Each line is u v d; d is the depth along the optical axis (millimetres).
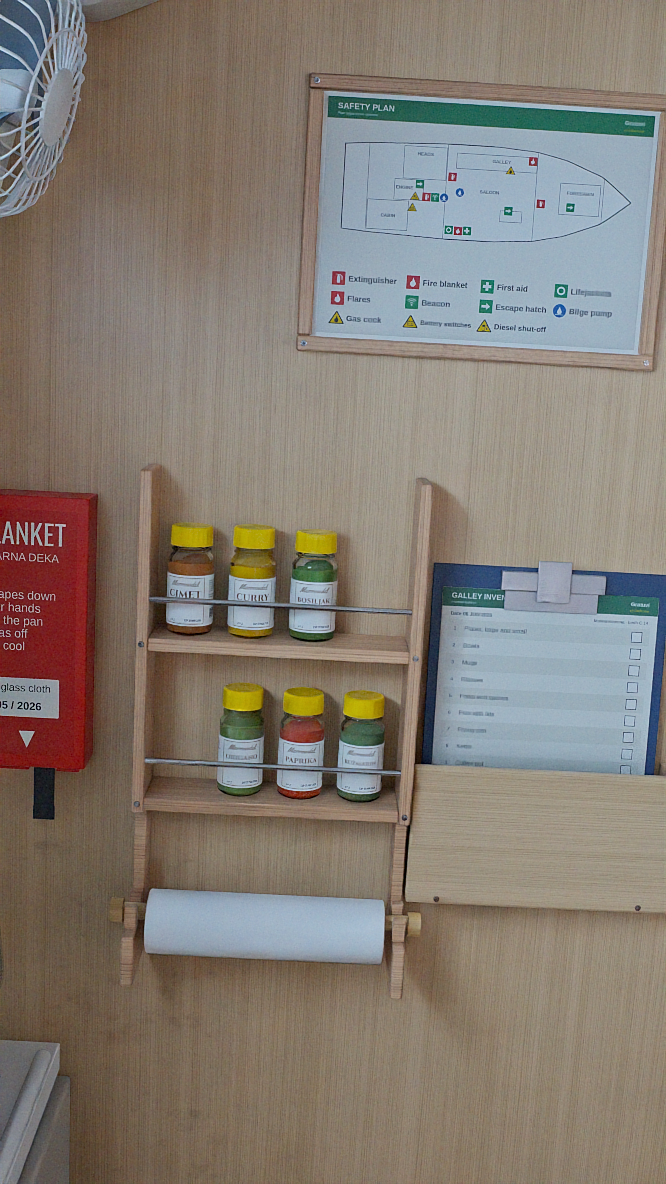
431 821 1198
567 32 1113
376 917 1174
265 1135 1316
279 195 1138
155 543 1166
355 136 1125
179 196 1137
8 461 1181
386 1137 1317
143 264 1148
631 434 1180
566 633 1207
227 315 1158
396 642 1186
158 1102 1308
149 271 1150
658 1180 1329
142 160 1131
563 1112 1313
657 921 1273
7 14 782
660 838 1203
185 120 1125
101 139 1128
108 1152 1318
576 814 1198
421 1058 1300
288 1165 1322
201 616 1162
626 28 1112
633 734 1219
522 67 1118
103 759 1237
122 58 1115
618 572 1202
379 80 1109
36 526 1146
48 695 1176
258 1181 1326
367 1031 1294
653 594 1205
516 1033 1295
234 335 1161
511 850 1204
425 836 1201
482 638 1207
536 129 1125
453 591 1201
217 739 1234
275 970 1280
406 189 1134
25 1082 1169
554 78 1120
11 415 1173
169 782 1222
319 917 1171
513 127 1124
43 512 1143
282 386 1170
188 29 1110
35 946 1274
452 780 1191
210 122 1125
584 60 1117
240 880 1261
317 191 1127
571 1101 1310
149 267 1149
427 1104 1310
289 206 1140
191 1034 1293
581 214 1139
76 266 1148
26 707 1178
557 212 1139
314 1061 1300
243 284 1152
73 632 1165
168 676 1221
